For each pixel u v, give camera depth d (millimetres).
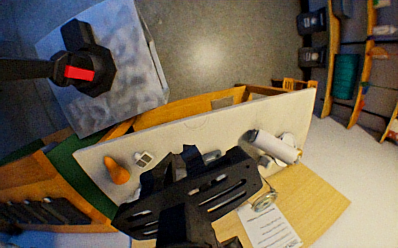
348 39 626
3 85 449
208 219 91
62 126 877
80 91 337
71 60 203
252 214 477
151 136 361
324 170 555
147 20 753
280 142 371
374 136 561
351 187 380
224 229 446
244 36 984
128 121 728
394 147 373
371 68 521
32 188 247
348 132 746
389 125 391
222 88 1166
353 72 630
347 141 666
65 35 215
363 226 211
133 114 441
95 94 361
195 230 62
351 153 557
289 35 1056
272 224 404
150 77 402
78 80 263
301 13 946
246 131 444
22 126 687
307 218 363
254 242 360
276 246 317
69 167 362
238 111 399
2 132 577
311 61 1042
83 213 355
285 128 502
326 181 489
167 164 155
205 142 419
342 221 282
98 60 295
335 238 245
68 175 344
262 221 432
